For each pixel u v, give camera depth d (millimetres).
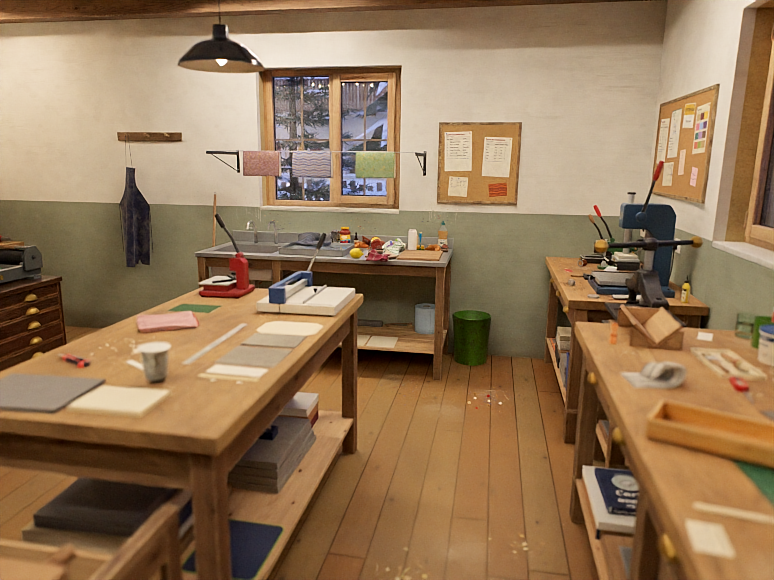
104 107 5094
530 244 4661
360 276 4978
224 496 1606
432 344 4458
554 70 4368
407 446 3317
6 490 2838
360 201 4970
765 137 2811
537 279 4708
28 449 1662
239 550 2085
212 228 5139
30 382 1806
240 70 2535
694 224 3350
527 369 4578
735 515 1142
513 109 4477
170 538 1442
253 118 4868
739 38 2859
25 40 5102
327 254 4334
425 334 4715
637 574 1526
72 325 5613
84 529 1893
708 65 3259
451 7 4224
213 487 1548
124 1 4540
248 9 4377
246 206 5039
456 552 2421
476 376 4416
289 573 2287
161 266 5308
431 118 4603
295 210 4965
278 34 4689
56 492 2825
